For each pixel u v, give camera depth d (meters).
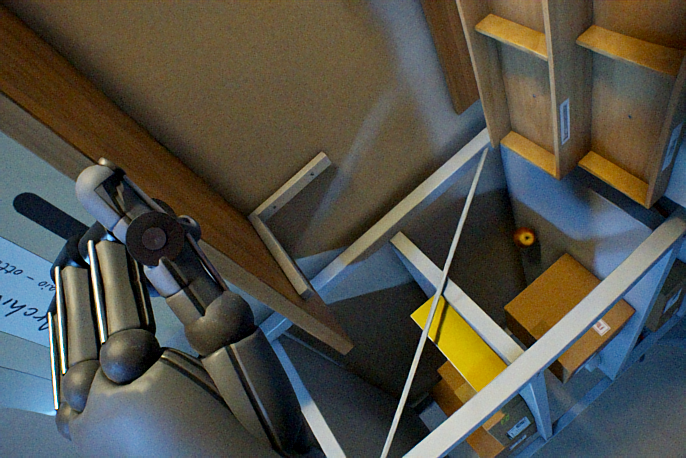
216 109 0.624
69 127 0.333
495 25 0.574
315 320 0.625
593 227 0.895
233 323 0.113
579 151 0.680
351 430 0.905
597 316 0.665
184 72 0.570
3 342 0.397
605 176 0.667
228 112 0.636
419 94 0.809
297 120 0.705
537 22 0.526
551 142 0.704
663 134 0.492
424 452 0.680
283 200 0.768
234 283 0.492
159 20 0.515
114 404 0.100
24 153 0.312
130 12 0.493
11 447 0.811
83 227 0.374
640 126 0.560
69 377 0.106
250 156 0.701
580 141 0.662
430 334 0.852
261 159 0.715
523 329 1.095
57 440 0.866
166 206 0.148
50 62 0.415
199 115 0.616
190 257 0.114
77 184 0.106
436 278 0.853
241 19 0.566
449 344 0.834
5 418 0.759
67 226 0.365
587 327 0.673
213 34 0.559
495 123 0.748
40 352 0.427
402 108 0.808
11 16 0.419
